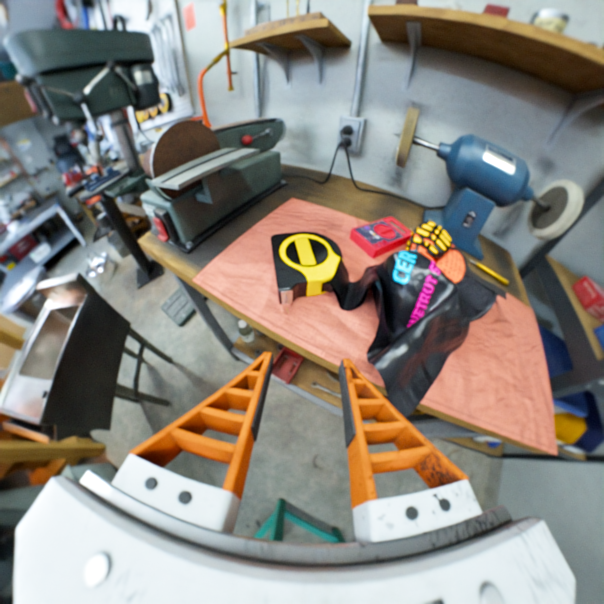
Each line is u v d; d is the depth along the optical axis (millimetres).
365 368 226
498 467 543
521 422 147
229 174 358
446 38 150
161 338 1151
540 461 358
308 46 270
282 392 1001
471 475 592
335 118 469
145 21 285
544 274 293
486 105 227
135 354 920
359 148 477
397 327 240
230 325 1247
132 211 1456
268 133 413
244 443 55
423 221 437
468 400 185
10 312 568
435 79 252
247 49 303
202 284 301
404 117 370
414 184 501
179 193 288
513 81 156
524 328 247
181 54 397
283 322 265
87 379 385
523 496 326
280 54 329
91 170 689
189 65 449
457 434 298
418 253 227
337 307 281
